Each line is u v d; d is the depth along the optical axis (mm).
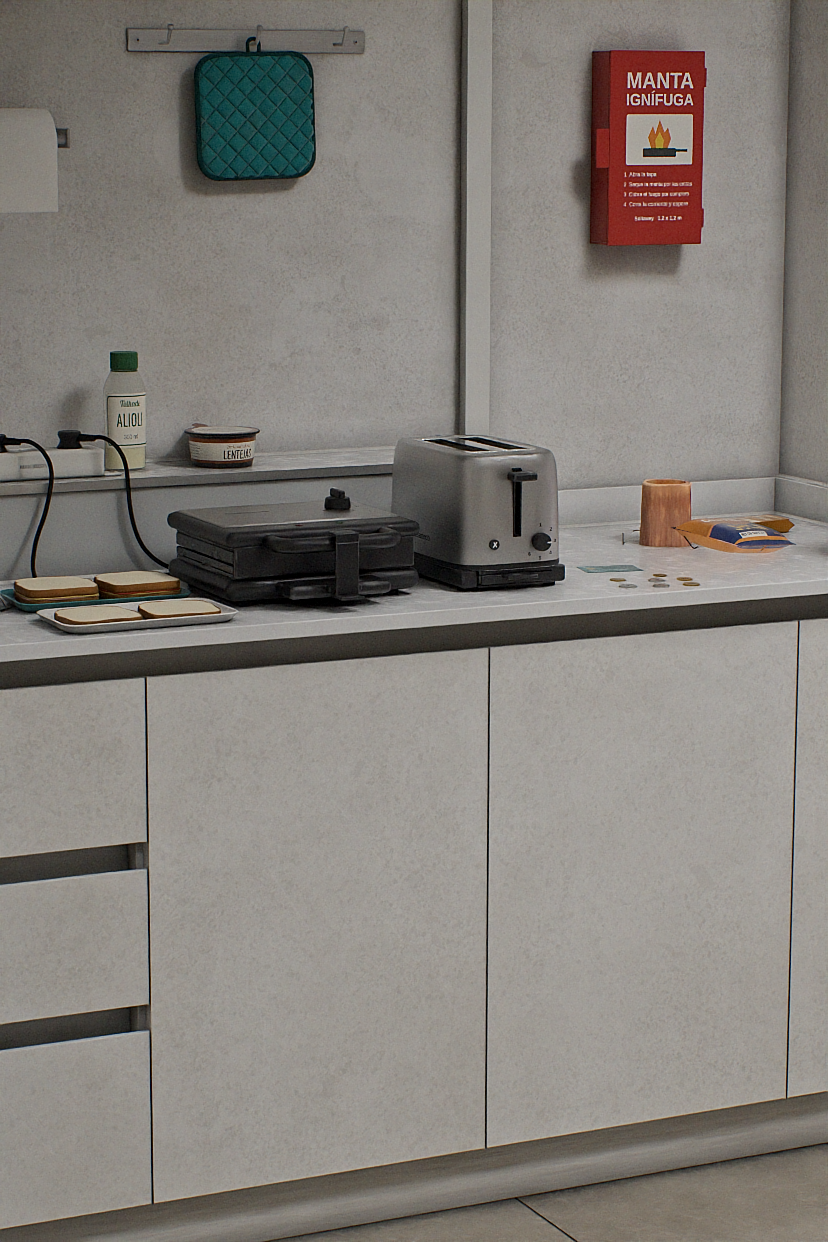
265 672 3925
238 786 3935
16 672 3829
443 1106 4150
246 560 3993
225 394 4491
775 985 4362
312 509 4180
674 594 4156
